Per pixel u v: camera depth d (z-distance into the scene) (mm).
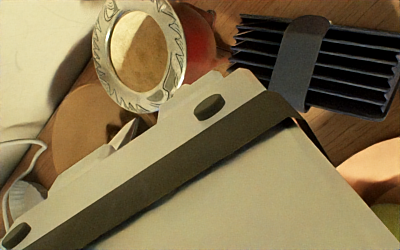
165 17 249
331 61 237
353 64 232
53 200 83
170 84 259
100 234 50
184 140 63
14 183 556
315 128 311
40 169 546
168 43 252
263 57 266
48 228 70
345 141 300
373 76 232
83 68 461
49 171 535
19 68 382
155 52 333
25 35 345
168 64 256
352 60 240
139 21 302
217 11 337
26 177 571
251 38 256
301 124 55
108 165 79
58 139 412
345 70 225
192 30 268
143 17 300
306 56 222
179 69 252
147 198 51
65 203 76
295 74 224
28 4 315
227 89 72
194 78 281
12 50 352
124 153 79
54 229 64
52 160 525
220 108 65
